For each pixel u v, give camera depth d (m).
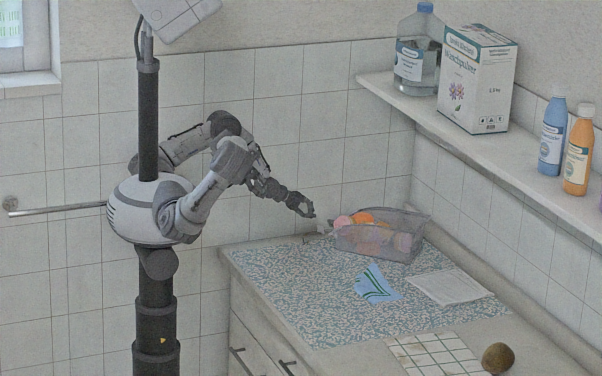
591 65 2.924
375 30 3.557
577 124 2.739
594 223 2.645
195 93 3.387
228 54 3.383
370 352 3.076
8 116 3.191
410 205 3.801
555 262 3.149
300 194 3.506
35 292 3.419
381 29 3.564
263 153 3.551
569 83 3.012
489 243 3.432
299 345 3.108
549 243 3.163
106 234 3.441
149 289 3.222
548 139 2.860
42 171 3.289
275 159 3.575
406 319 3.242
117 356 3.611
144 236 3.073
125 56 3.269
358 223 3.611
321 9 3.458
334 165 3.669
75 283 3.460
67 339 3.519
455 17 3.464
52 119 3.244
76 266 3.441
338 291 3.372
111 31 3.226
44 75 3.256
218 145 3.024
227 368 3.793
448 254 3.607
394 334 3.165
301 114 3.553
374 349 3.090
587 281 3.033
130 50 3.269
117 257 3.484
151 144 3.074
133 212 3.063
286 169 3.604
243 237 3.633
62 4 3.144
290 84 3.500
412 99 3.374
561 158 2.872
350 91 3.592
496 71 3.073
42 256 3.385
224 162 2.833
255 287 3.372
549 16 3.054
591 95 2.938
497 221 3.380
